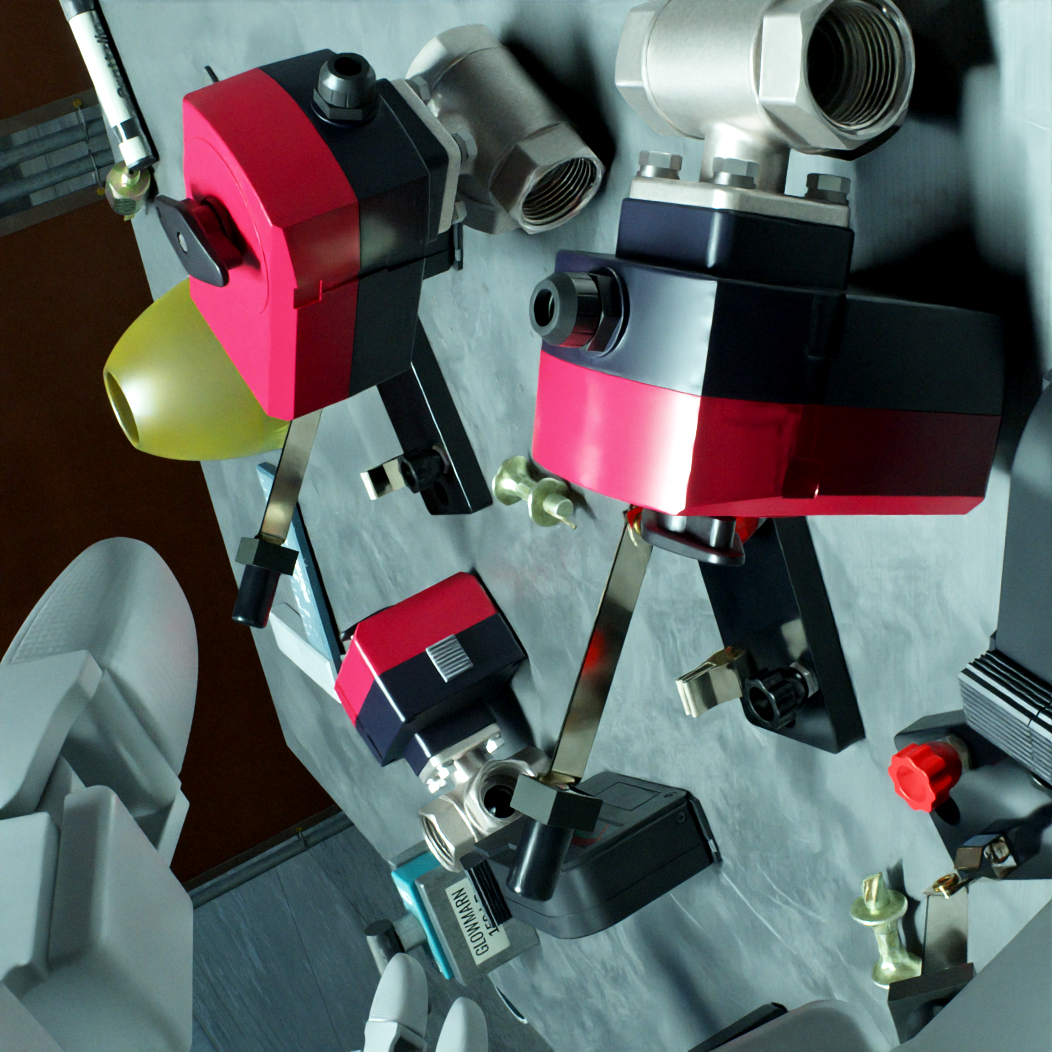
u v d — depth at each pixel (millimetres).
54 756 159
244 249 405
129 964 139
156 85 774
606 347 303
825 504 311
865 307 301
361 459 737
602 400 305
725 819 559
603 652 449
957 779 390
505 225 465
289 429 621
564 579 592
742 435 293
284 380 435
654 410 295
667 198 309
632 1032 753
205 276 403
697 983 650
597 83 429
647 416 296
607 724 615
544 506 549
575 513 560
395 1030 570
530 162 424
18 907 137
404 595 767
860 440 308
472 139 421
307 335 420
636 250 317
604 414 305
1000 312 323
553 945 803
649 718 579
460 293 565
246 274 412
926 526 386
